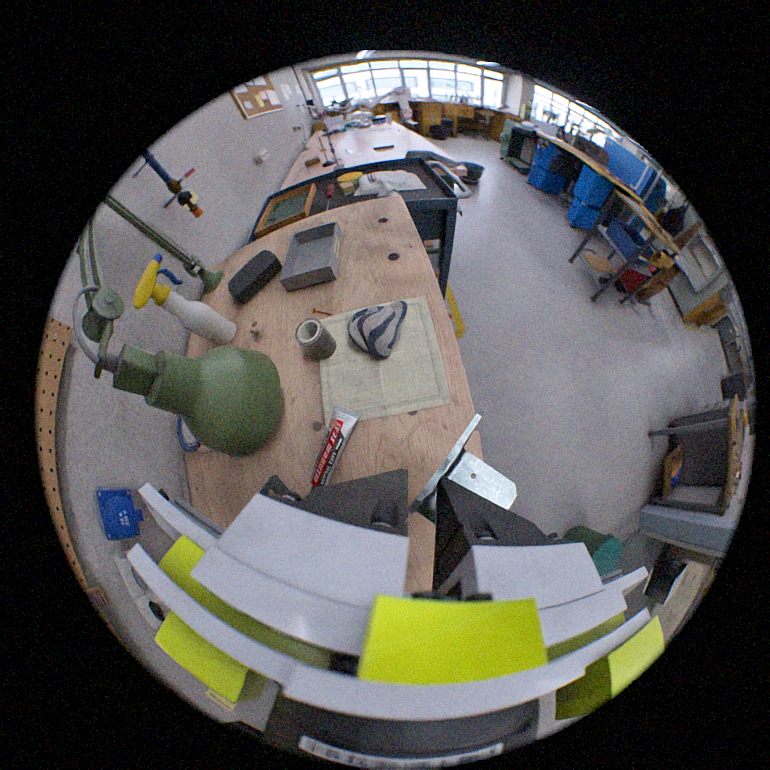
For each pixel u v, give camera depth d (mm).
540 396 1113
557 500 1013
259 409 209
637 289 860
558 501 1011
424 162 442
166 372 116
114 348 146
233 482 277
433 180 450
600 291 1030
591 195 758
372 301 295
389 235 315
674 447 823
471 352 1188
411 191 443
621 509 919
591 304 1154
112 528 73
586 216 1046
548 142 619
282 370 293
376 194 453
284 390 288
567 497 1007
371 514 60
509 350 1169
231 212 414
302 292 312
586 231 1266
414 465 257
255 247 356
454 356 272
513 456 1085
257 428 213
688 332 935
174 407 134
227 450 203
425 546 241
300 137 789
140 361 91
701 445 465
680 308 932
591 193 735
